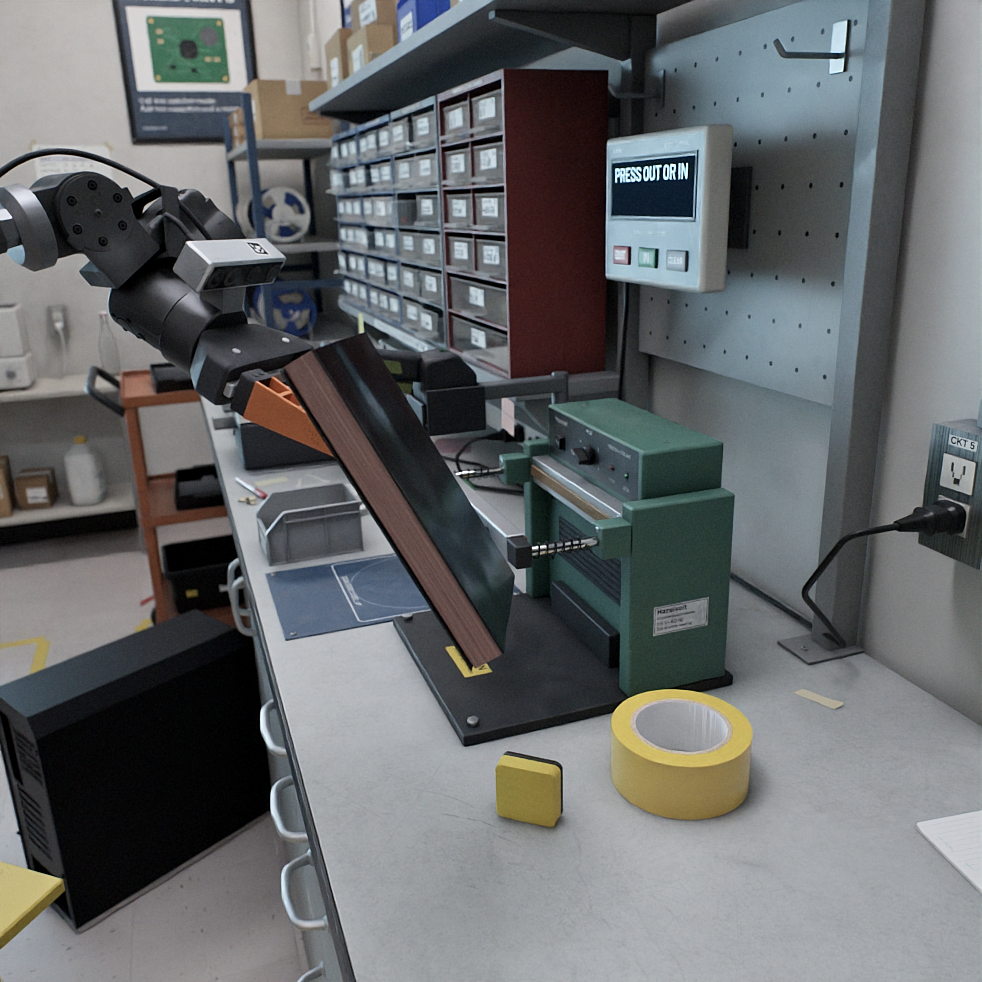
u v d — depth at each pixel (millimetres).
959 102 783
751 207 1026
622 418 955
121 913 1854
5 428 3804
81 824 1754
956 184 797
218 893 1899
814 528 1042
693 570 858
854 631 974
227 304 647
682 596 863
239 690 1989
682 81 1123
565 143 1241
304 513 1254
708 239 943
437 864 683
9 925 630
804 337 970
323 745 837
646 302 1278
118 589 3433
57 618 3205
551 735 842
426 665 951
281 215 3034
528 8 1120
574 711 859
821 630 977
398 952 604
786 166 961
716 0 1085
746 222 1031
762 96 983
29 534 3954
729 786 722
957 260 807
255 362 630
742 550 1187
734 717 771
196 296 648
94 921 1821
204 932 1798
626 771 741
